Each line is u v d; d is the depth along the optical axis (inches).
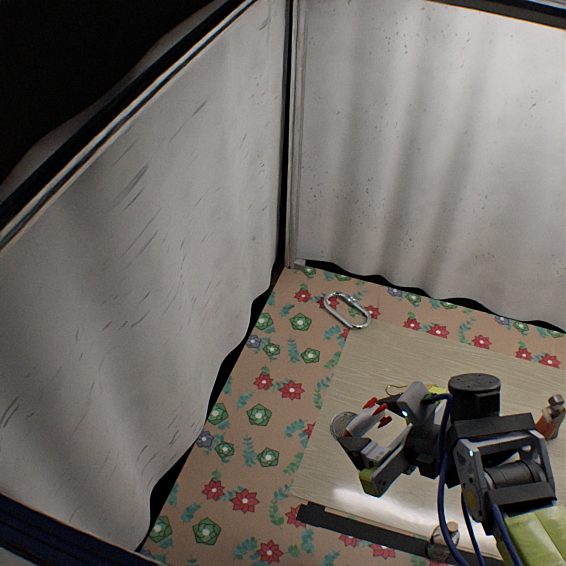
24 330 19.72
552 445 39.94
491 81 36.25
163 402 33.91
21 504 10.45
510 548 19.53
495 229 44.15
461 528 35.92
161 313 30.17
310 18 37.78
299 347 45.82
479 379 25.86
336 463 39.11
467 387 25.09
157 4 41.57
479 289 48.47
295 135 42.85
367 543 35.38
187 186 30.71
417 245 47.14
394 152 42.71
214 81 29.81
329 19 37.53
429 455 26.92
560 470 38.58
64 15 44.61
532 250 43.27
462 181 41.69
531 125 37.70
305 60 39.12
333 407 42.12
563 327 47.18
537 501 22.02
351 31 37.79
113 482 29.38
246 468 38.82
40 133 54.16
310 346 45.91
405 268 48.97
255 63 34.84
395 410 31.29
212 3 27.05
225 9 26.58
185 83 27.28
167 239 28.93
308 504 37.13
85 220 22.37
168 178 27.99
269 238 46.71
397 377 43.95
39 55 48.07
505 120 37.97
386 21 36.22
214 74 29.56
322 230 49.96
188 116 28.57
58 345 22.05
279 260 54.70
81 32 45.23
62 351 22.43
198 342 37.63
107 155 22.00
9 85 51.41
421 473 27.17
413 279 49.77
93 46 45.78
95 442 26.58
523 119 37.65
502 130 38.51
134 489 32.54
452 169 41.77
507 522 20.99
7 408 20.24
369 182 44.73
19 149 56.56
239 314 43.85
